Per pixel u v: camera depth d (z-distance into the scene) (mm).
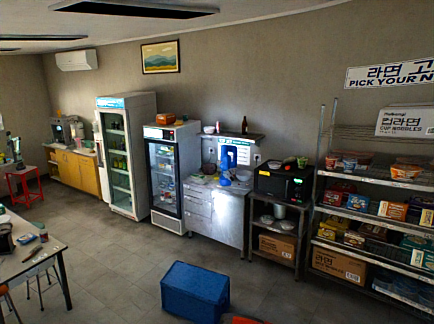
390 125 2474
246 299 3095
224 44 3599
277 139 3489
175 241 4141
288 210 3648
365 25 2732
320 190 3334
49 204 5602
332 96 3007
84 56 5085
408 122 2409
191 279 2971
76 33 3308
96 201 5551
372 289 3177
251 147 3734
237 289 3231
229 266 3582
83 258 3952
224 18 3080
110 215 4994
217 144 4054
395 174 2549
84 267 3777
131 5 1786
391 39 2665
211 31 3664
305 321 2827
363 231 2980
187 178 3924
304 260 3354
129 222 4725
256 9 2650
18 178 6489
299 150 3360
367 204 2779
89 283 3497
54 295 3366
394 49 2668
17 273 2589
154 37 4267
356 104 2902
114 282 3476
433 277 3001
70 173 5974
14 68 6059
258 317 2884
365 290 3162
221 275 2993
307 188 3043
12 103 6139
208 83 3887
